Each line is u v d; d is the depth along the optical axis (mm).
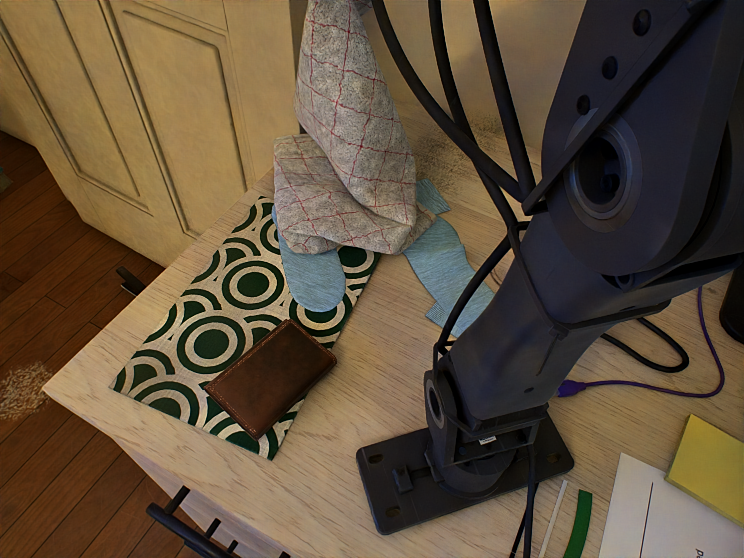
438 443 398
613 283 181
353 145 585
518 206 687
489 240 647
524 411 369
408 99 911
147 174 1167
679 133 124
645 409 517
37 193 1695
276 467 468
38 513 1113
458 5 754
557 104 170
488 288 597
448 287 594
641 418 511
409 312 576
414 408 508
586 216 166
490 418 363
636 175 141
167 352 530
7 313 1413
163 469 469
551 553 434
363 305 580
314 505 449
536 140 844
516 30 738
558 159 165
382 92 569
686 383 537
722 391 533
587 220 165
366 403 509
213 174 1030
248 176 982
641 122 135
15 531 1090
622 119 142
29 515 1110
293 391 491
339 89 554
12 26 1047
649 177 136
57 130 1274
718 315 591
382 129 587
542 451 476
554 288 214
